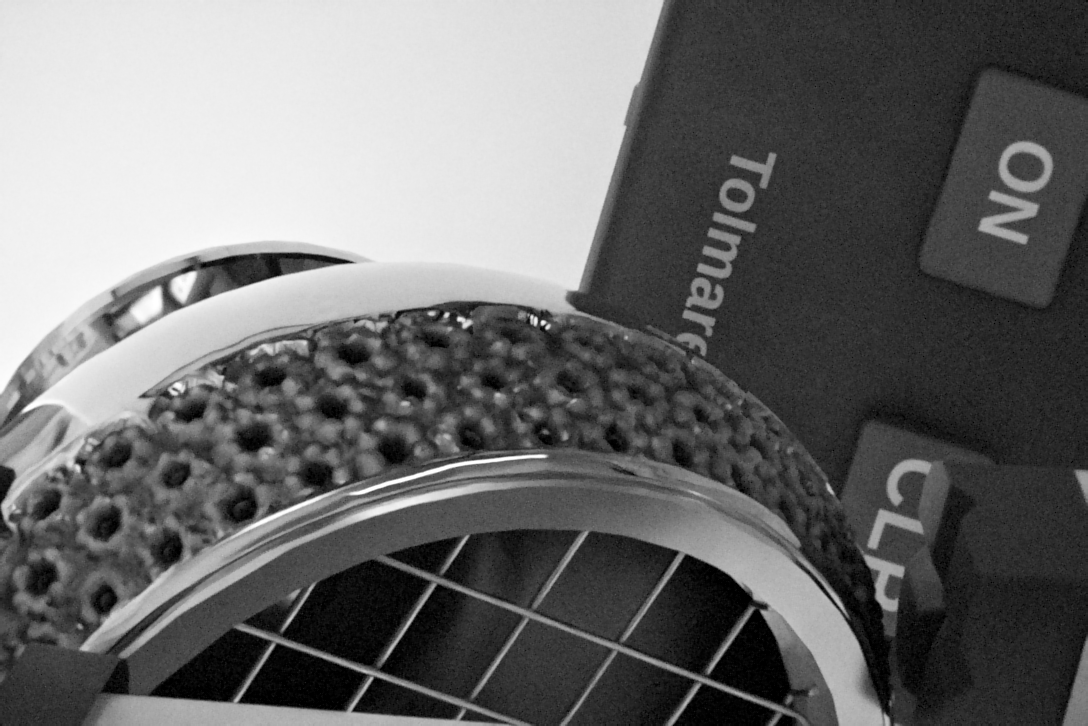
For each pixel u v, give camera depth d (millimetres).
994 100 240
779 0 245
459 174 280
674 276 252
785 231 249
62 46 284
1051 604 178
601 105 276
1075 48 242
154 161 285
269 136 282
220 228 285
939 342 249
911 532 250
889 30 244
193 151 284
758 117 248
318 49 279
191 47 281
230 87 282
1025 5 242
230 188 284
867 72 245
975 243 243
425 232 282
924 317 249
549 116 277
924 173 246
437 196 280
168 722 138
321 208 283
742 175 249
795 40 246
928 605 191
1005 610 178
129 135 284
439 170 280
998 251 243
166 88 283
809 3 245
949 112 245
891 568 251
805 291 250
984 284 244
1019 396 249
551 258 280
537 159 278
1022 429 250
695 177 250
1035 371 249
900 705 258
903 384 251
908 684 194
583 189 278
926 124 245
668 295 253
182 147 284
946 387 250
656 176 250
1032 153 241
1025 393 249
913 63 244
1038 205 242
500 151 278
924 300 249
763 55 246
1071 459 250
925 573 194
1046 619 178
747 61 247
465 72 277
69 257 288
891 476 249
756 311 252
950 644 186
